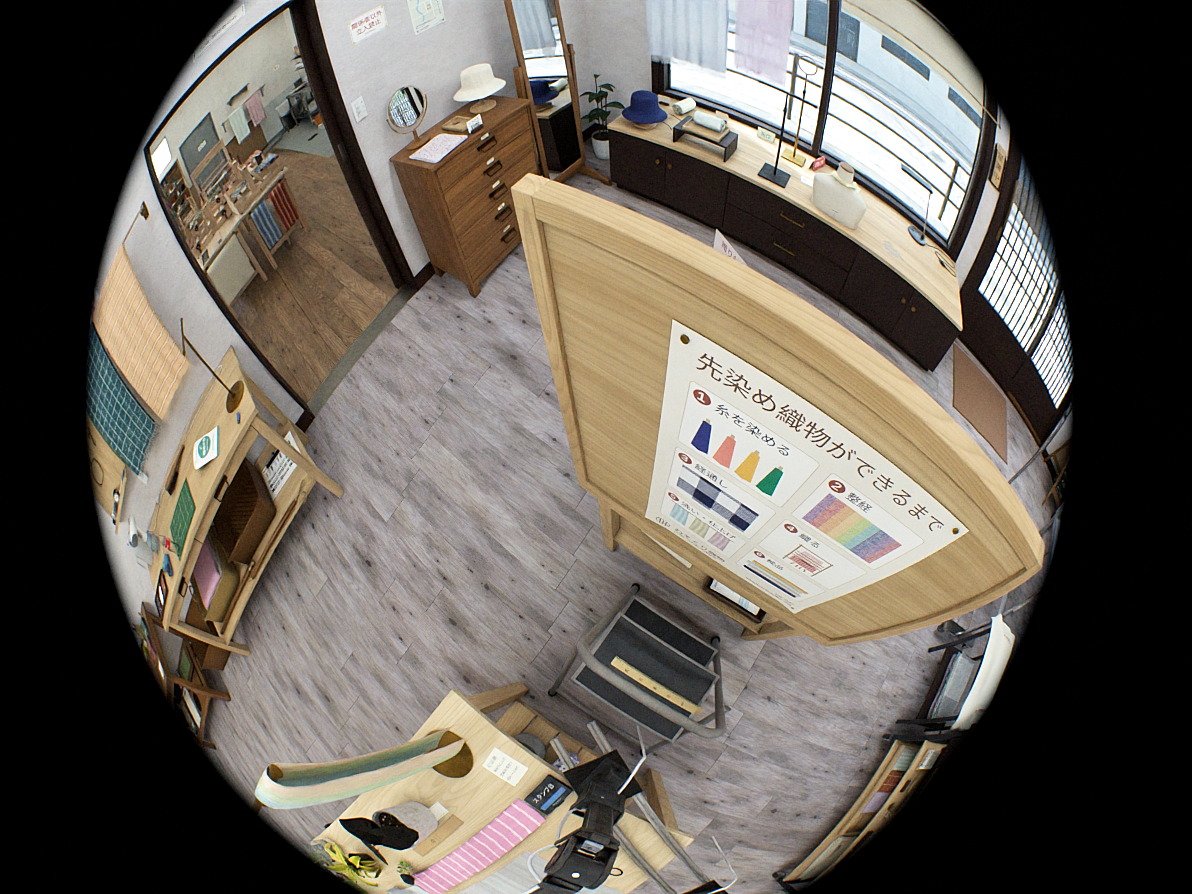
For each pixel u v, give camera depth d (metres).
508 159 2.018
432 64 1.643
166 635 0.980
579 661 1.474
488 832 0.604
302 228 3.153
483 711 0.918
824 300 2.168
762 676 1.341
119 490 0.693
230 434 1.155
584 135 3.050
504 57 1.992
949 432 0.231
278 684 1.354
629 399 0.583
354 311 2.463
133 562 0.761
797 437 0.390
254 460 1.770
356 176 1.797
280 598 1.609
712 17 1.563
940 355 1.662
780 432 0.405
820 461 0.387
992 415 1.629
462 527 1.773
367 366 2.235
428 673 1.465
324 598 1.623
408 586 1.656
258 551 1.496
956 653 0.914
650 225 0.351
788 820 0.897
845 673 1.249
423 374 2.164
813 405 0.345
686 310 0.381
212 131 3.711
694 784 1.138
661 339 0.439
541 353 2.150
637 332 0.459
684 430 0.540
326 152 4.035
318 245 2.934
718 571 0.876
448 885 0.443
